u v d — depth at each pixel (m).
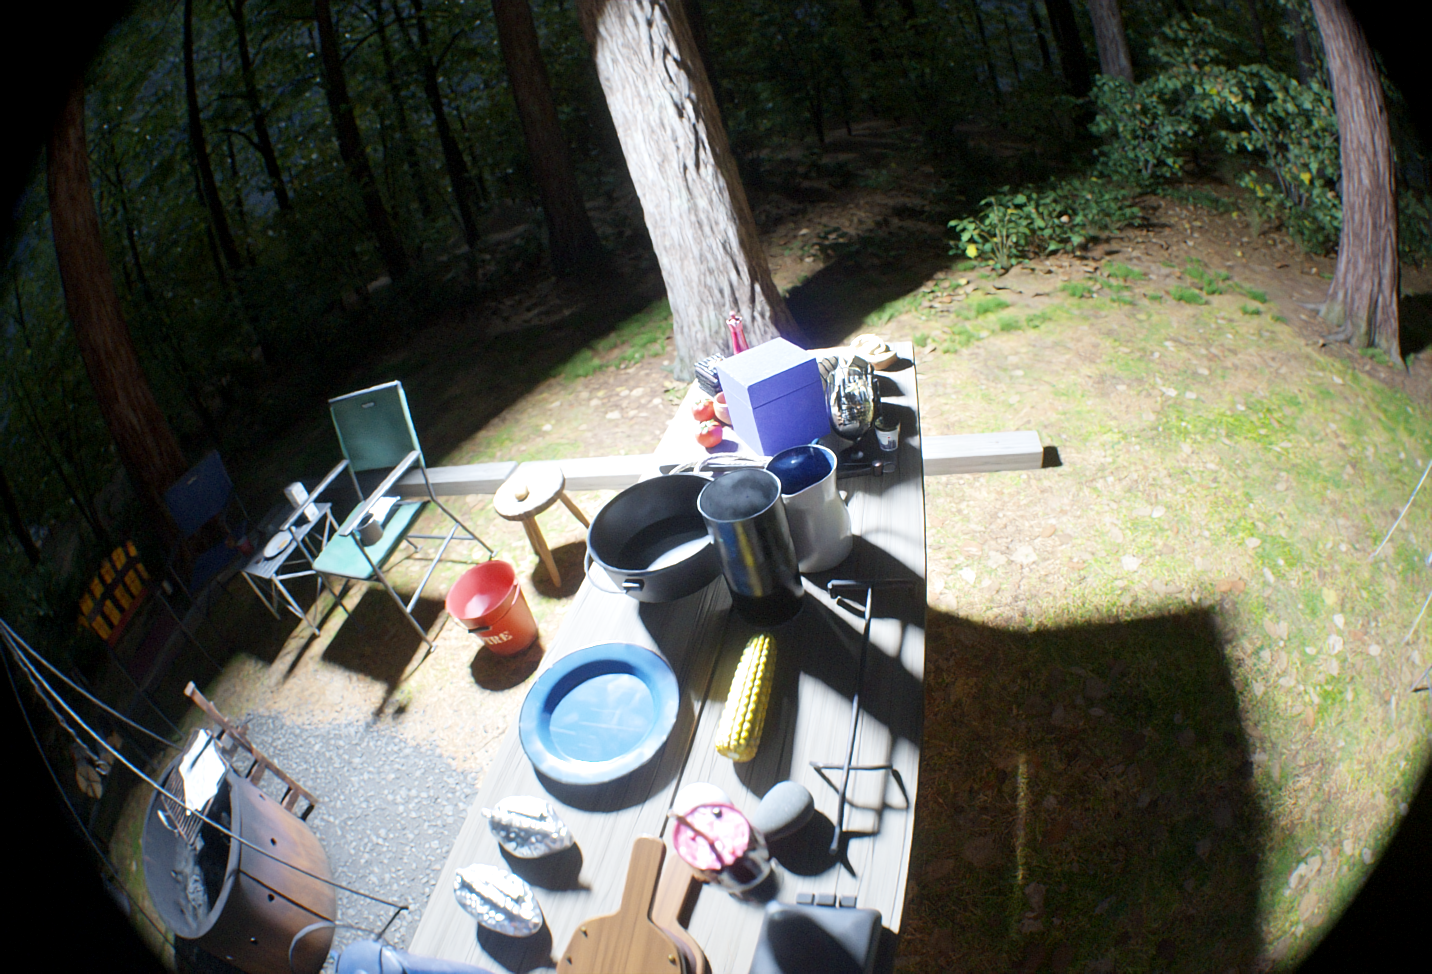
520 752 0.671
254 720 1.710
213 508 2.406
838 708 0.641
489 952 0.415
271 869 0.840
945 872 0.975
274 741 1.609
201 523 2.350
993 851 0.977
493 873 0.485
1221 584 1.293
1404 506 0.970
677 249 2.707
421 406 4.339
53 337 9.760
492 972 0.382
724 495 0.758
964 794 1.133
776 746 0.618
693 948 0.410
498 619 1.757
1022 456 1.998
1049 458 2.042
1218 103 3.510
